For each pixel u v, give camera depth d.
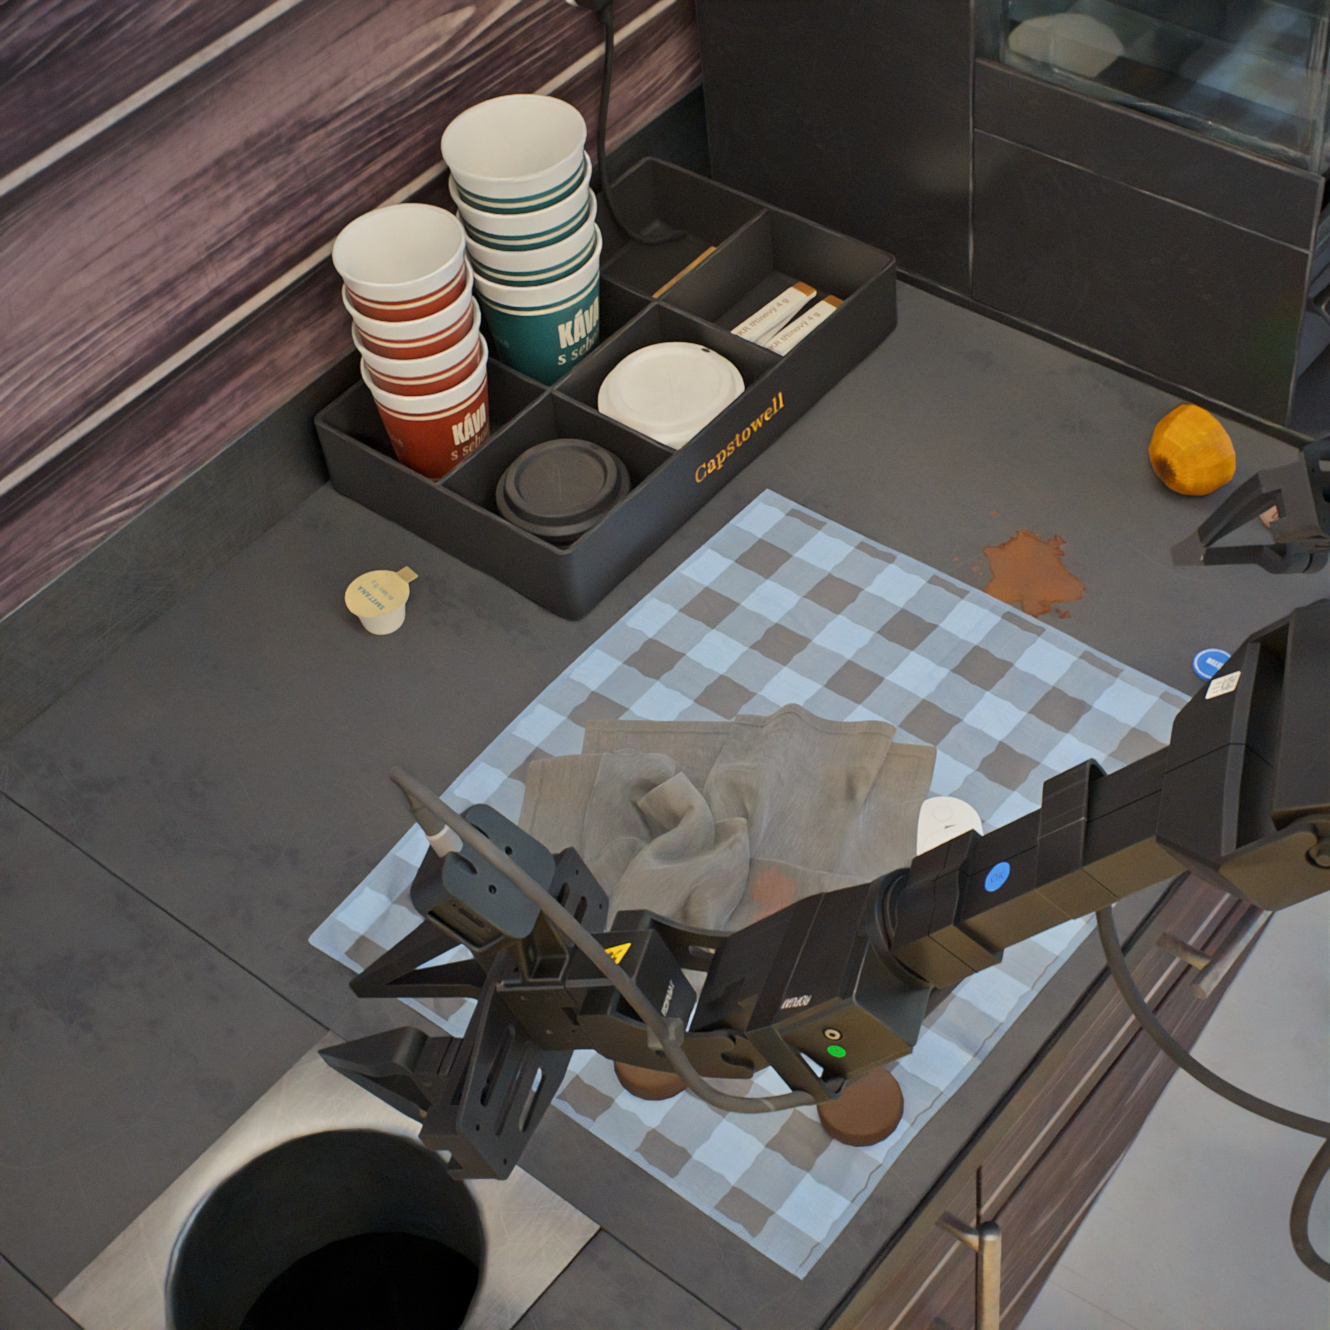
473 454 1.407
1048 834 0.805
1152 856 0.767
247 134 1.311
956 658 1.332
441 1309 1.508
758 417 1.444
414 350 1.366
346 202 1.400
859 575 1.386
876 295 1.499
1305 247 1.328
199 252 1.320
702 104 1.643
